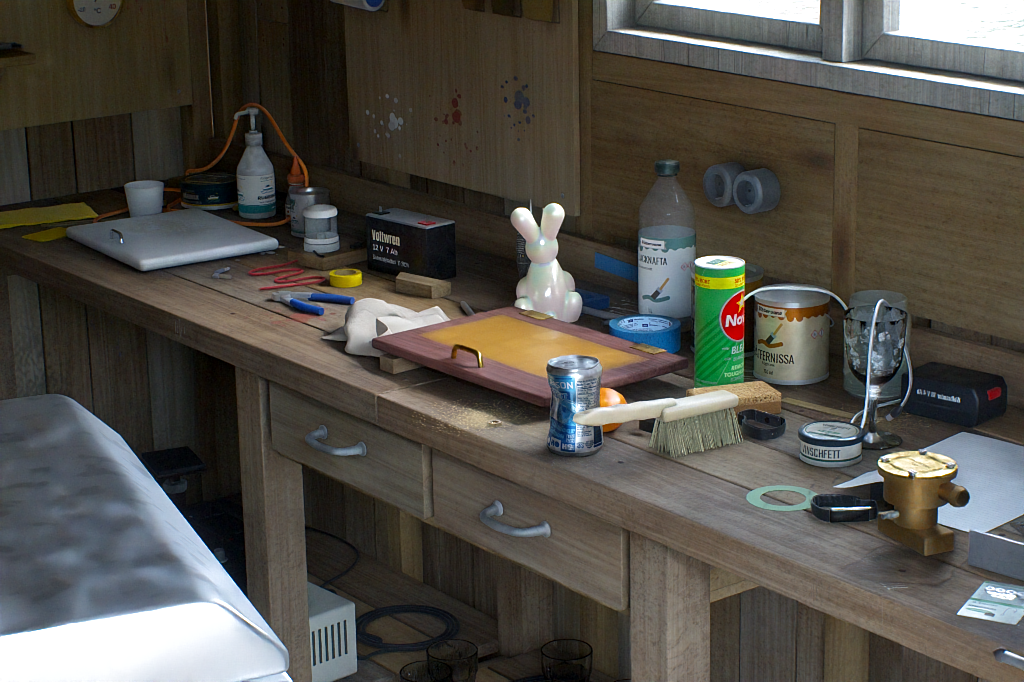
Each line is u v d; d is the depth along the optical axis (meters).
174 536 2.257
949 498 2.362
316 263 3.654
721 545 2.469
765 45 3.240
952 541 2.396
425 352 3.045
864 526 2.476
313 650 3.594
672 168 3.194
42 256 3.784
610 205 3.496
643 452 2.734
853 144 3.051
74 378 4.435
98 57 4.253
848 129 3.054
